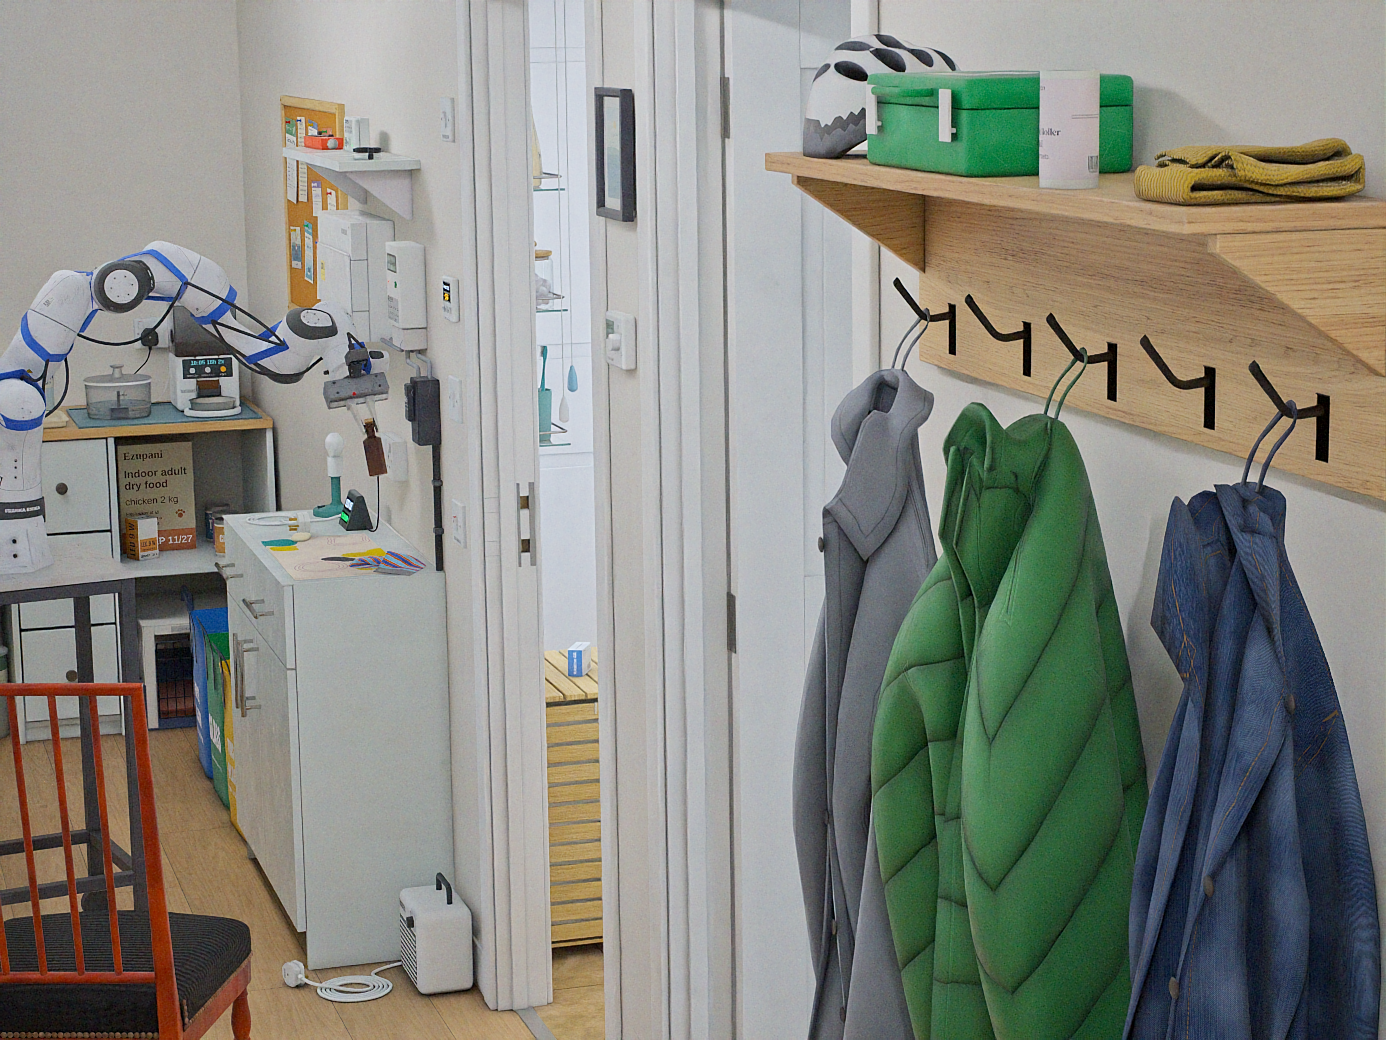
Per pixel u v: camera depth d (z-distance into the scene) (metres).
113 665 7.784
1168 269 2.601
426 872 5.926
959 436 2.729
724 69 4.213
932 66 2.923
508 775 5.542
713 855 4.405
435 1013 5.619
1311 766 2.369
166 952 4.624
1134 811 2.708
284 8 7.293
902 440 3.034
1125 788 2.706
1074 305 2.800
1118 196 2.327
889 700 2.856
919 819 2.884
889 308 3.334
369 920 5.905
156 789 7.275
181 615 7.944
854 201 3.130
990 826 2.555
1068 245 2.804
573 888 5.900
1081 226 2.773
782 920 4.406
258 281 8.016
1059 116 2.416
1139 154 2.684
